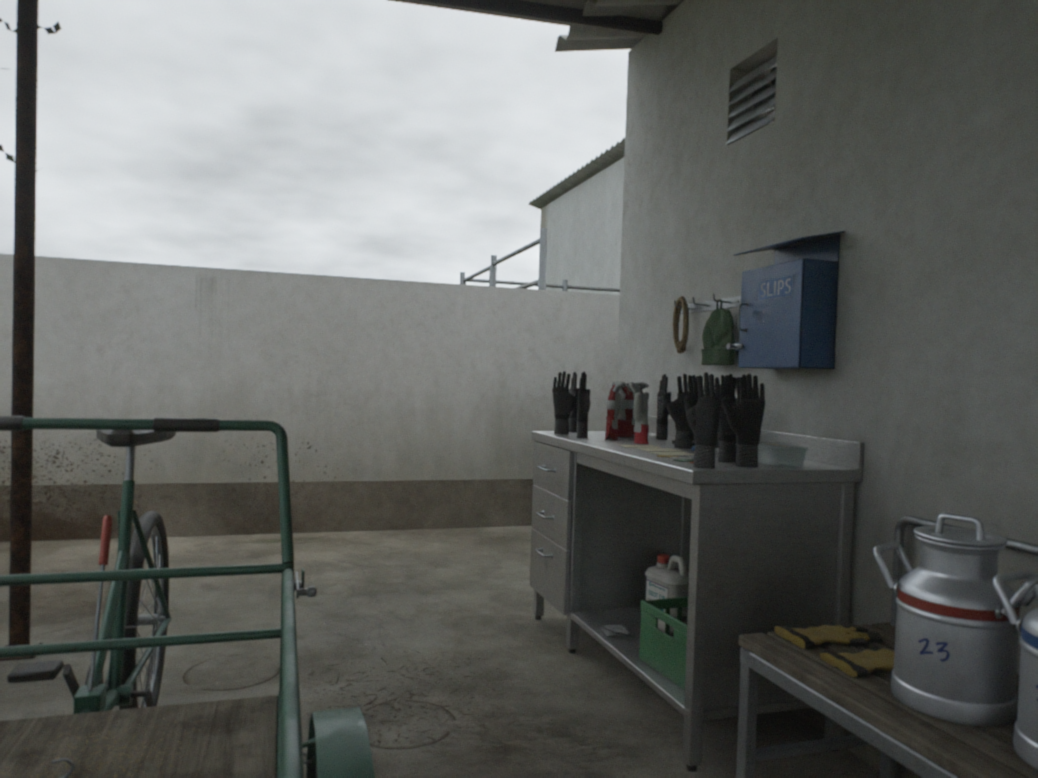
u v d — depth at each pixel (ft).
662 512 10.172
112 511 15.446
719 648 7.010
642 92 12.094
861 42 7.483
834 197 7.804
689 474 6.822
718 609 6.992
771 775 6.922
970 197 6.253
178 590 12.066
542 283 18.808
